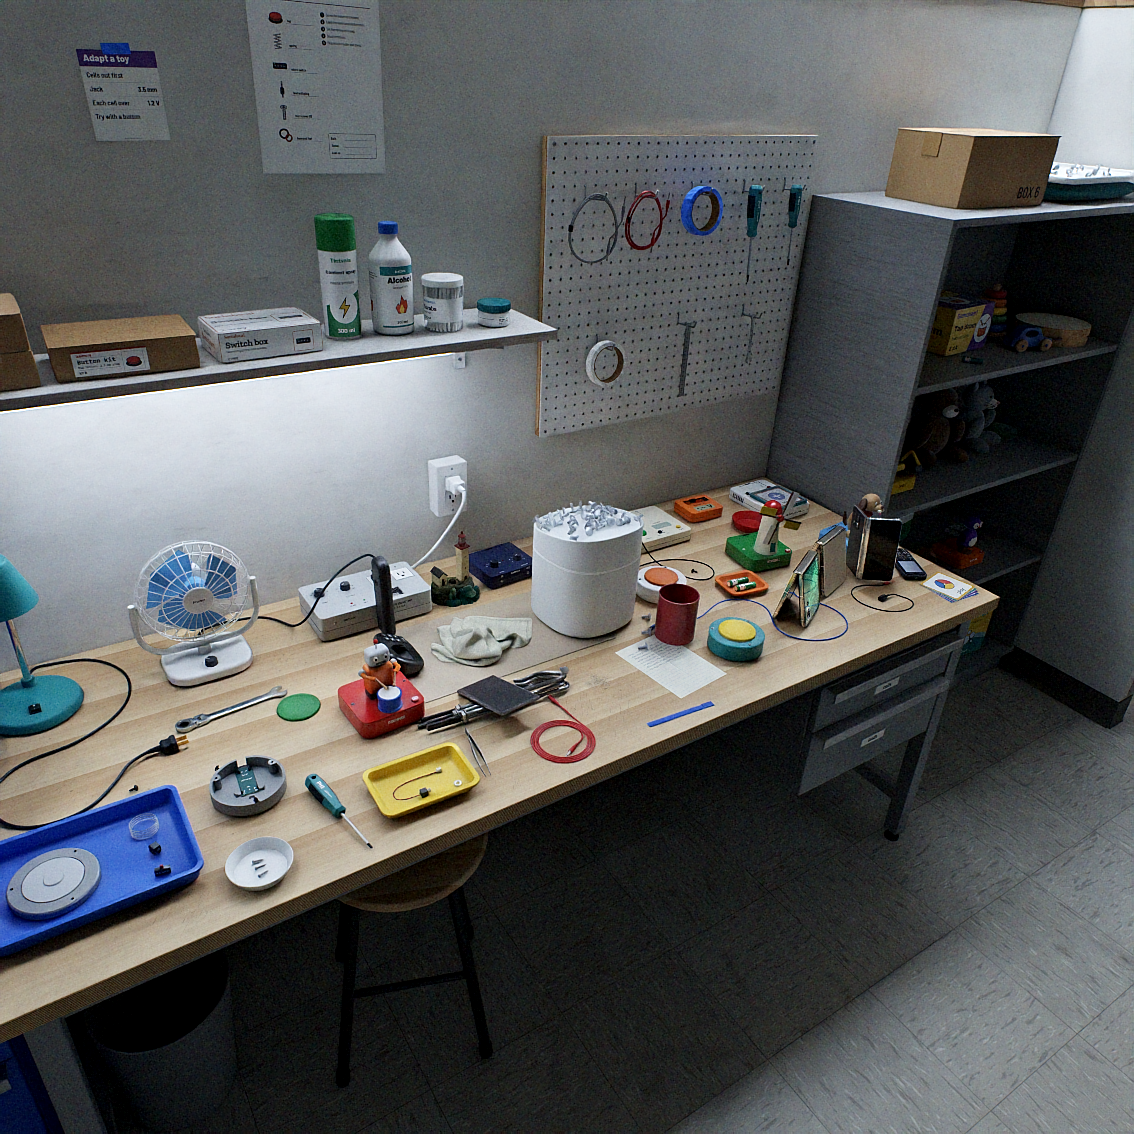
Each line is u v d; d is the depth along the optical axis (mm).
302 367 1429
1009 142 2001
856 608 1914
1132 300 2436
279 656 1675
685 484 2360
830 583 1951
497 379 1897
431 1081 1754
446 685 1616
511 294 1826
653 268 1964
